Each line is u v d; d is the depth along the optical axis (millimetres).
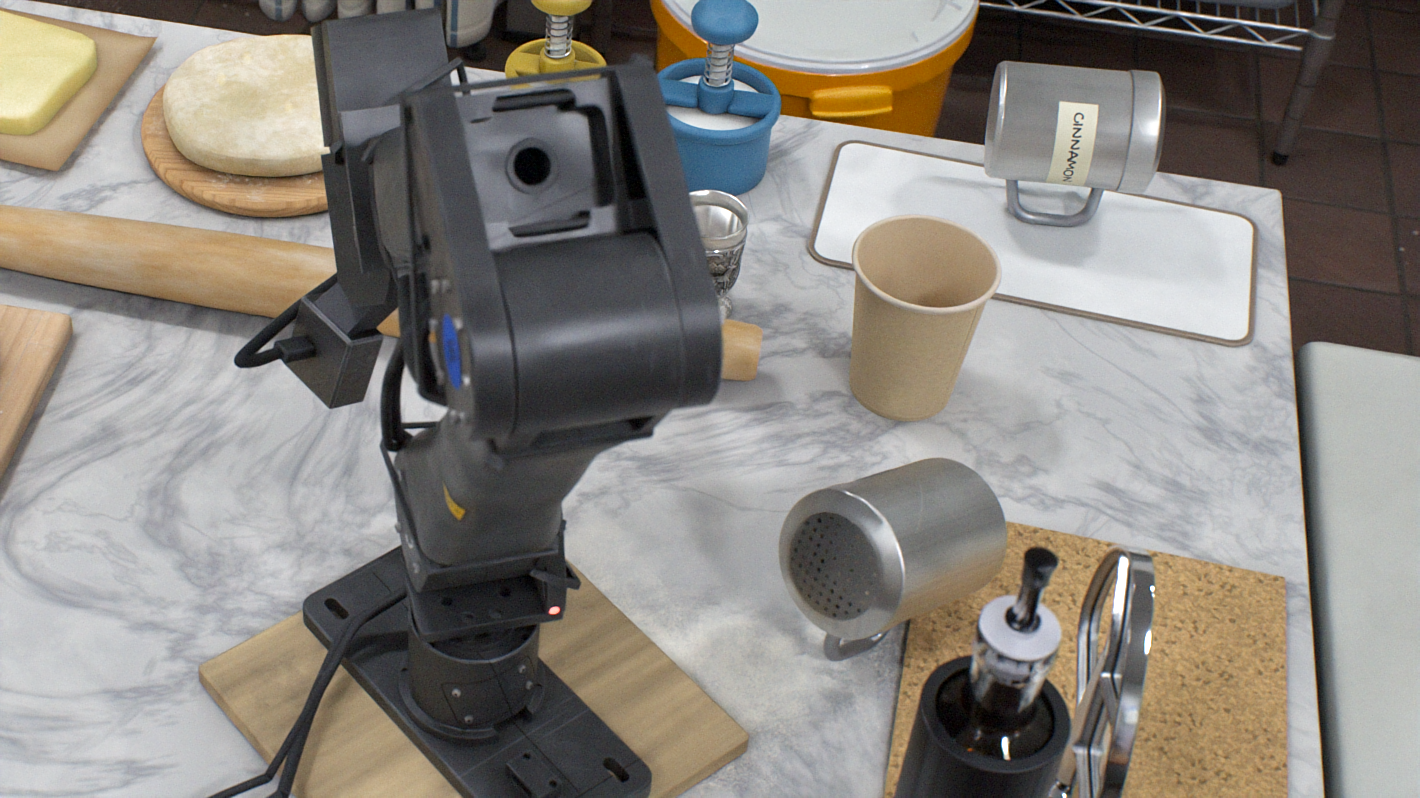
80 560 1159
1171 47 3077
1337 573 1217
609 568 1162
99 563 1158
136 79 1468
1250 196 1400
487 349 732
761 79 1392
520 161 874
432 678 1032
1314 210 2819
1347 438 1293
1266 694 1104
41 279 1320
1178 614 1141
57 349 1258
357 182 1034
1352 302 2692
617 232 1175
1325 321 2666
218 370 1266
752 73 1397
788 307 1315
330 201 1080
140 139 1421
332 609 1119
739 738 1067
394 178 924
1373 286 2714
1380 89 3014
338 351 1092
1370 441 1292
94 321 1294
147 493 1195
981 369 1279
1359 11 3149
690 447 1228
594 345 738
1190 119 2955
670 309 743
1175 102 2984
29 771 1061
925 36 2440
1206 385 1273
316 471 1209
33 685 1099
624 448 1227
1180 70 3038
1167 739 1083
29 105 1407
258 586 1149
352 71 1048
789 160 1418
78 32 1495
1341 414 1308
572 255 752
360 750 1057
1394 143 2926
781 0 2522
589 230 784
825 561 1051
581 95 783
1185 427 1248
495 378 734
